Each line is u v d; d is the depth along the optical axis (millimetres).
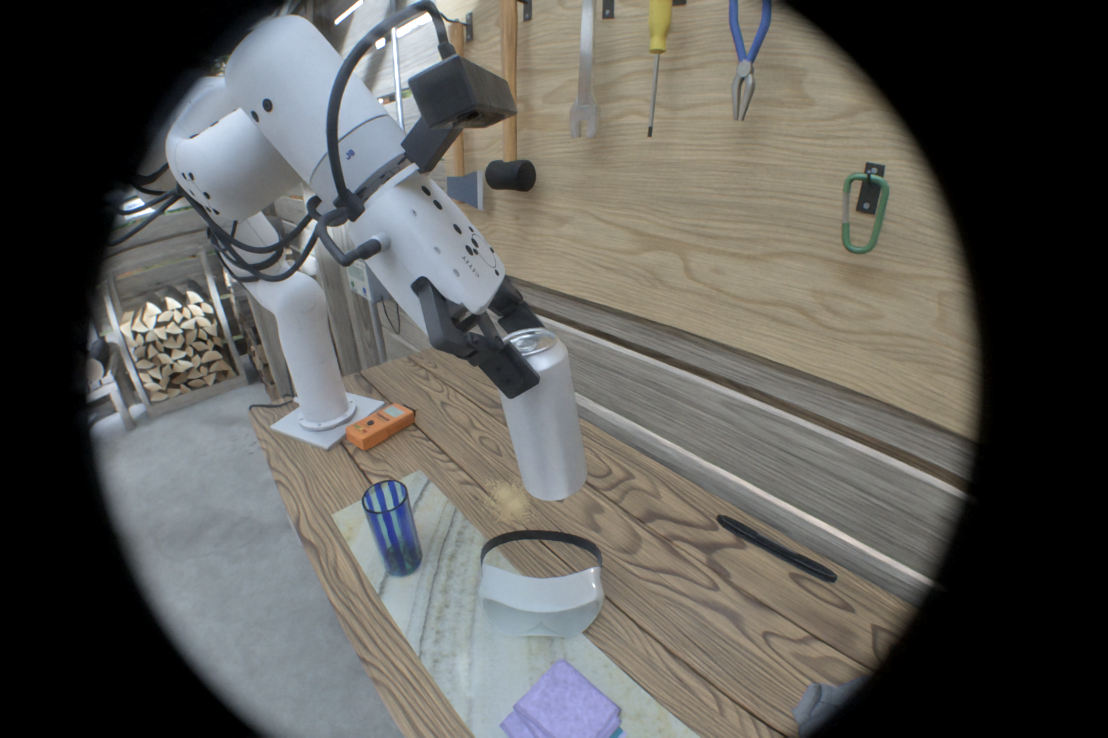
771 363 547
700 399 656
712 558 549
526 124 707
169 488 1738
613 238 656
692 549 564
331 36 1205
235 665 1073
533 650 439
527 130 711
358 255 213
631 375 750
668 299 619
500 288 330
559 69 613
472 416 859
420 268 246
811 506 564
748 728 352
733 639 444
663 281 615
